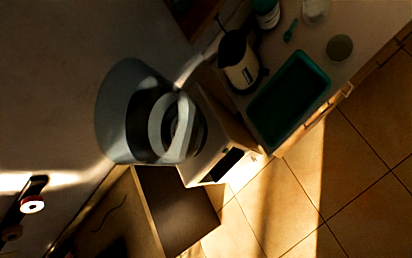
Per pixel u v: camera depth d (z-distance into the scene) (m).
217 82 1.206
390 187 1.302
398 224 1.262
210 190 1.898
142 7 0.634
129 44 0.692
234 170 1.356
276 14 0.825
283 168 1.621
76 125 0.787
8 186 0.785
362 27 0.733
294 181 1.571
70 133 0.795
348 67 0.737
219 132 0.880
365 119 1.409
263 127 0.853
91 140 0.892
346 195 1.405
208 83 1.154
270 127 0.839
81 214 1.242
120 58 0.707
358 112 1.434
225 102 1.456
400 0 0.690
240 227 1.722
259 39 0.829
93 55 0.642
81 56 0.622
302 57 0.801
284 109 0.822
